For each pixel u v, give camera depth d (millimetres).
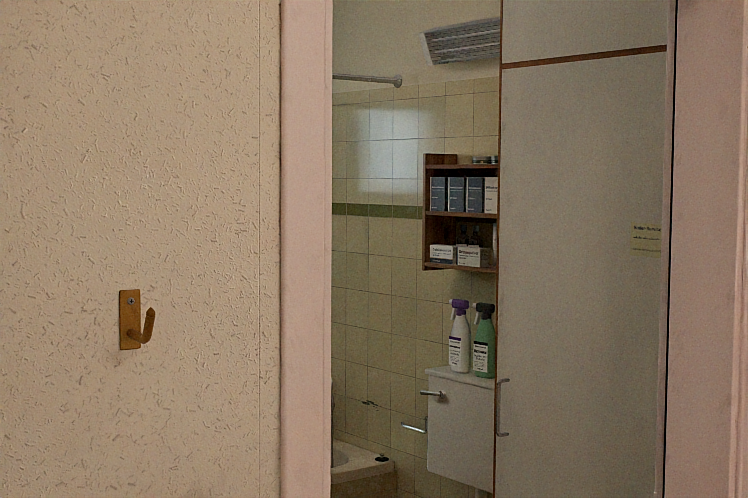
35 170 1034
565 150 2483
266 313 1209
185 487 1158
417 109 3871
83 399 1079
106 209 1082
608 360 2402
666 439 1903
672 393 1889
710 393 1825
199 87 1139
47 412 1057
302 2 1199
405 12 3905
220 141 1159
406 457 3998
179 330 1142
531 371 2598
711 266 1814
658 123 2268
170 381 1139
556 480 2544
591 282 2434
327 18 1234
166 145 1119
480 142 3609
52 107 1041
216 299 1168
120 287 1097
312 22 1209
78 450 1079
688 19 1833
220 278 1169
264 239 1201
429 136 3822
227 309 1177
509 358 2658
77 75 1055
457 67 3688
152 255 1117
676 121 1861
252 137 1183
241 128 1174
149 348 1121
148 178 1109
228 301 1177
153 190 1113
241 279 1186
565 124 2480
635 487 2354
